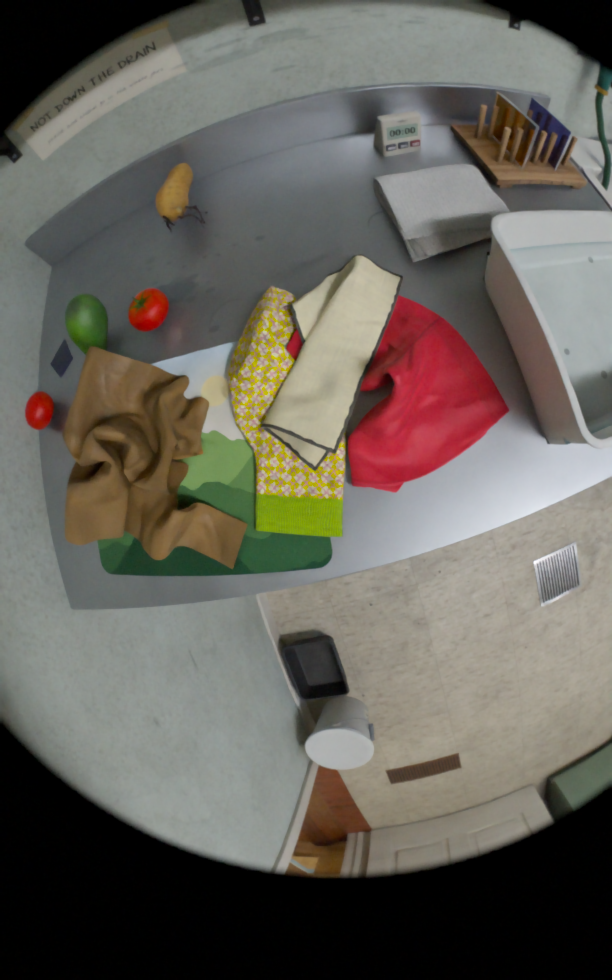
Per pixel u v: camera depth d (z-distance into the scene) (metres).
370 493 0.379
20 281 0.407
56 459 0.424
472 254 0.413
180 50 0.215
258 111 0.379
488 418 0.377
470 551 1.196
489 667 1.106
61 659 0.315
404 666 1.144
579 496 1.181
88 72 0.158
